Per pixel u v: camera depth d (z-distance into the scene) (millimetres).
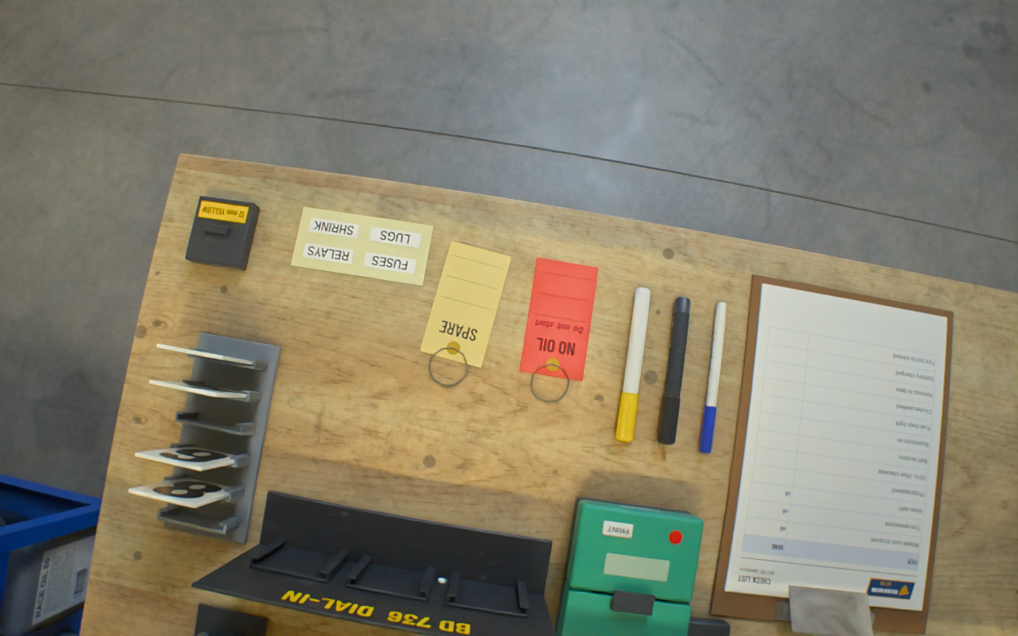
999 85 1575
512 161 1525
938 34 1595
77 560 1171
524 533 534
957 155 1542
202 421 530
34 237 1493
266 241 570
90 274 1480
